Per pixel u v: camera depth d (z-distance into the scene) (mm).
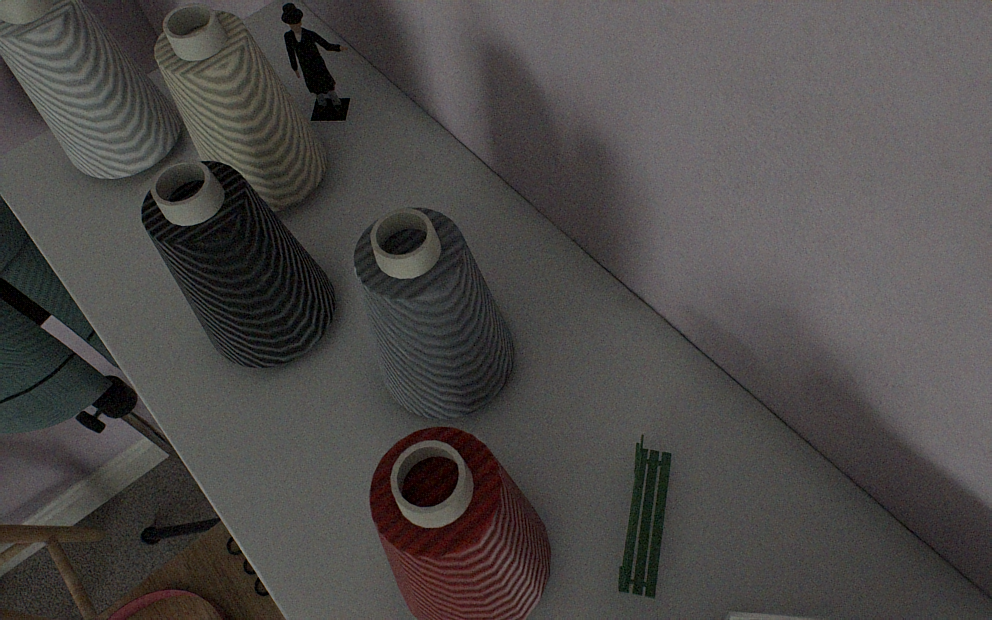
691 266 353
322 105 501
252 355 398
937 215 226
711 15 248
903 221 238
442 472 273
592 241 420
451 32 400
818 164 251
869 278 265
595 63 314
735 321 352
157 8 1063
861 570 339
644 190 344
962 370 258
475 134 457
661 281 385
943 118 206
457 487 257
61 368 831
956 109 201
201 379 417
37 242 474
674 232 346
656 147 316
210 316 376
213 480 388
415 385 361
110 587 1705
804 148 251
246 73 397
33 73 426
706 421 378
